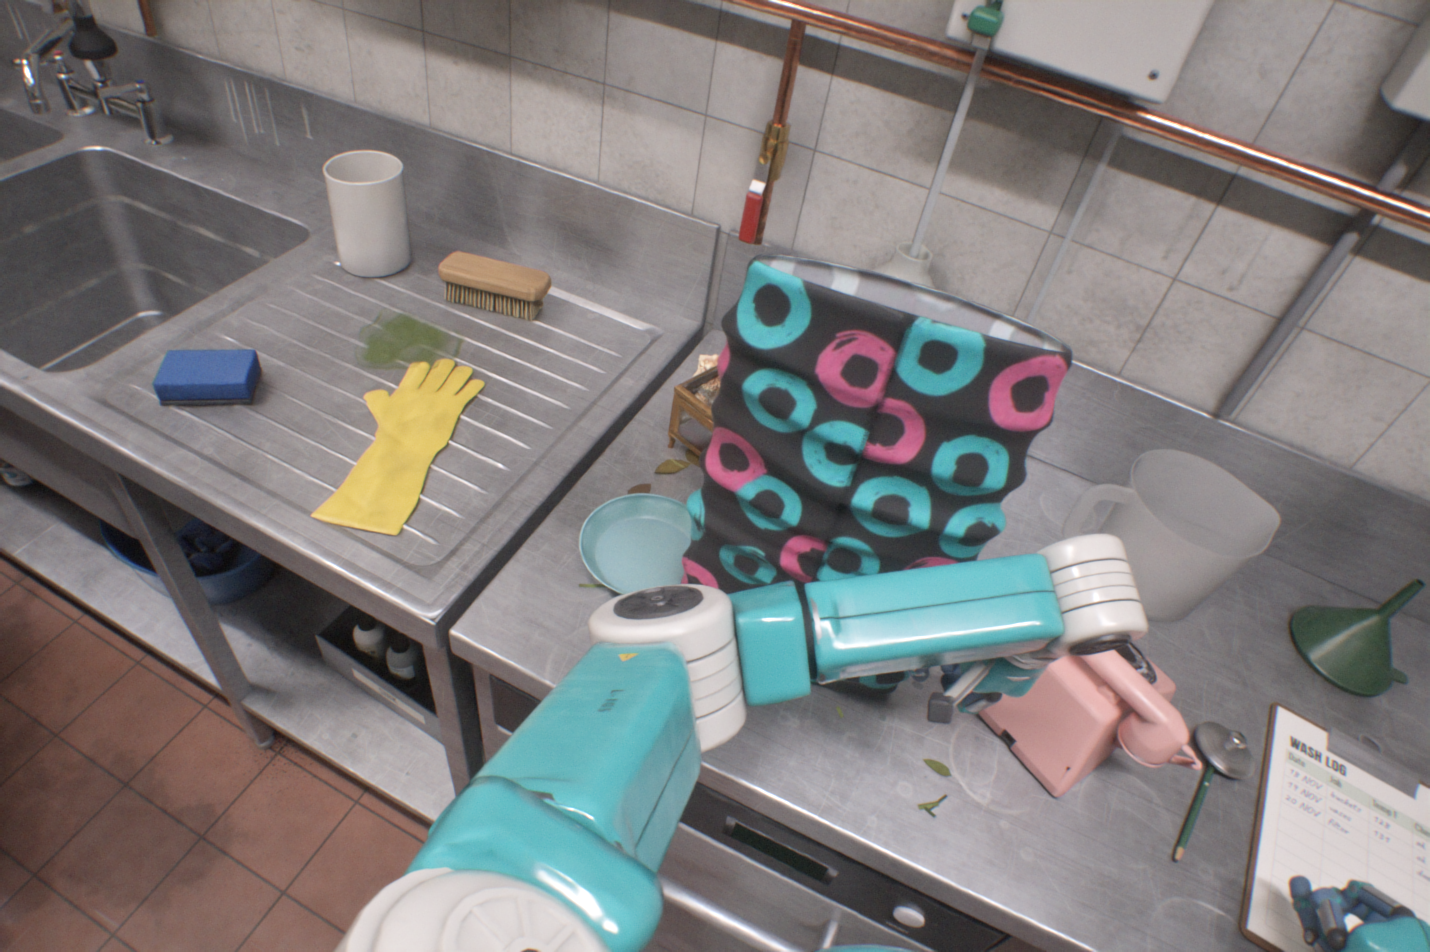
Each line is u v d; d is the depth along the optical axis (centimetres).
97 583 156.0
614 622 50.1
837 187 101.0
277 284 116.3
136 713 158.7
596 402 106.8
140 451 89.9
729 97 99.6
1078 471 109.8
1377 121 72.7
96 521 166.2
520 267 117.3
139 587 156.9
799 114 97.3
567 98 109.0
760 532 68.7
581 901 27.3
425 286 120.8
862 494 62.1
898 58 88.5
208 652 132.4
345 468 93.7
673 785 39.9
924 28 85.4
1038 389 53.8
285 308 112.3
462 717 101.5
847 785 74.6
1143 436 102.5
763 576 71.9
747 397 60.3
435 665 93.1
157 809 146.7
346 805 153.2
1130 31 67.2
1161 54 67.2
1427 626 99.8
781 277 53.6
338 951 21.2
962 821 73.5
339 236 116.3
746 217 99.7
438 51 112.7
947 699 60.2
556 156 115.6
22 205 131.0
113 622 151.4
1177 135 77.0
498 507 92.1
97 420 92.4
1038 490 107.1
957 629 52.1
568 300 123.0
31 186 131.1
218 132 140.7
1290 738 84.1
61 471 117.9
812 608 53.2
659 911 29.3
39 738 151.9
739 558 71.7
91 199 141.4
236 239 136.9
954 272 101.3
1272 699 88.1
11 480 166.1
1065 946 67.7
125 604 153.9
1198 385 96.2
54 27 115.5
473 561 86.2
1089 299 95.9
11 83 150.8
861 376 55.7
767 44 93.6
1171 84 68.4
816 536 66.2
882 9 86.0
